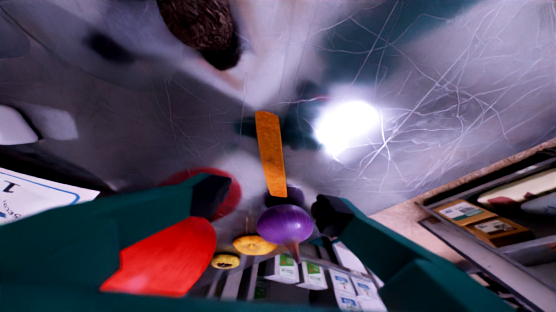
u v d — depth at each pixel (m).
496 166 1.061
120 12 0.078
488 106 0.101
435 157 0.127
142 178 0.153
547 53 0.083
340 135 0.117
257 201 0.170
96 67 0.093
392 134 0.115
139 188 0.162
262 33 0.081
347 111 0.105
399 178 0.142
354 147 0.123
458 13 0.074
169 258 0.103
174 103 0.105
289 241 0.125
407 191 0.153
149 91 0.101
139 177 0.152
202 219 0.158
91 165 0.144
